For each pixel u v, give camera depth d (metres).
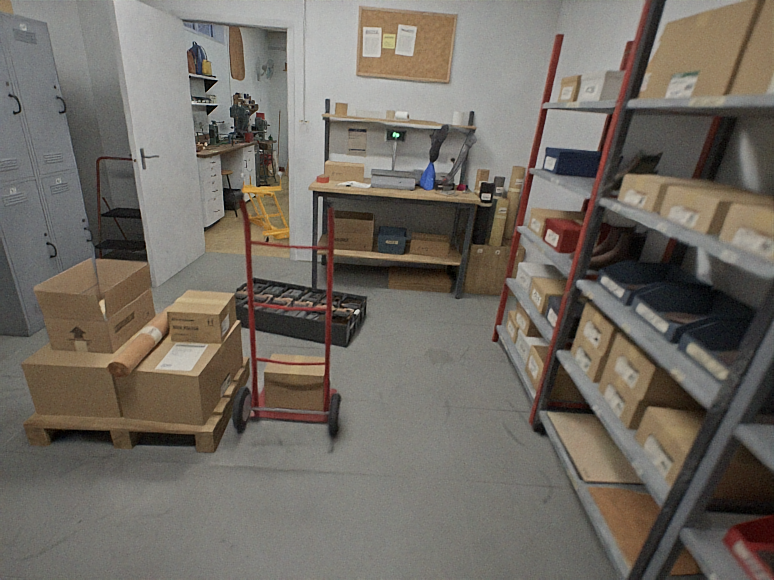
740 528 1.078
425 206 3.991
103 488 1.664
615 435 1.462
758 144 1.484
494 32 3.415
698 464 1.101
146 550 1.454
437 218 4.037
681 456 1.222
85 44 3.475
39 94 2.524
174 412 1.825
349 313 2.930
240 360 2.253
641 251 1.920
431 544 1.556
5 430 1.898
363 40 3.432
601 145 2.459
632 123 2.252
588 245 1.760
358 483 1.782
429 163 3.479
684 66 1.311
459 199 3.270
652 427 1.357
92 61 3.524
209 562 1.434
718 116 1.607
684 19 1.324
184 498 1.652
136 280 1.953
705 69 1.228
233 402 1.942
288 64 3.511
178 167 3.538
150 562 1.418
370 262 4.211
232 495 1.681
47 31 2.548
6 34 2.279
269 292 3.121
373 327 3.059
